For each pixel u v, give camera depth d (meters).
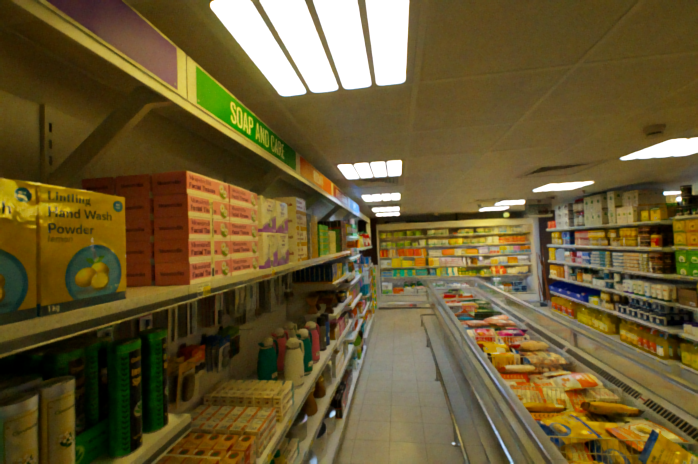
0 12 0.829
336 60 1.094
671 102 1.594
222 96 1.068
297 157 1.873
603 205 4.827
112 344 0.706
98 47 0.626
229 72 1.158
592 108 1.629
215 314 1.620
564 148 2.374
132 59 0.701
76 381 0.656
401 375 4.046
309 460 2.027
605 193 5.197
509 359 2.615
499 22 0.946
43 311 0.535
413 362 4.458
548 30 0.992
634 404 1.904
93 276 0.626
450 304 4.800
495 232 7.878
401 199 4.950
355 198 4.642
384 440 2.742
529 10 0.901
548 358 2.605
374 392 3.620
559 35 1.020
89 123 1.088
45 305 0.539
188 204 0.919
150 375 0.775
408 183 3.581
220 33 0.942
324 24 0.912
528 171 3.144
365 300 5.297
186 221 0.917
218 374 1.780
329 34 0.956
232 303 1.803
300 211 1.991
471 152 2.382
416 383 3.804
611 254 4.792
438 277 8.045
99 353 0.711
